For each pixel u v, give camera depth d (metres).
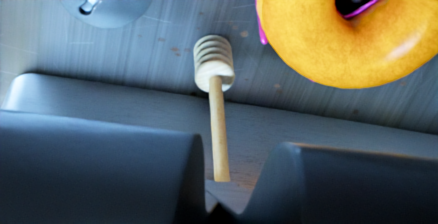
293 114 0.367
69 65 0.345
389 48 0.299
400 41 0.296
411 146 0.371
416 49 0.295
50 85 0.337
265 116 0.359
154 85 0.357
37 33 0.329
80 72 0.349
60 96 0.332
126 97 0.344
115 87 0.348
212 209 0.058
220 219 0.063
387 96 0.368
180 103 0.351
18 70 0.346
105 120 0.326
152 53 0.341
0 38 0.330
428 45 0.293
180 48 0.340
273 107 0.372
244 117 0.354
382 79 0.308
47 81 0.339
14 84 0.336
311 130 0.359
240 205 0.062
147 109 0.340
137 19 0.326
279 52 0.303
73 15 0.303
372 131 0.373
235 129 0.344
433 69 0.354
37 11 0.319
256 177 0.319
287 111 0.370
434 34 0.289
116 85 0.352
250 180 0.317
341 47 0.299
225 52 0.326
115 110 0.334
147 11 0.322
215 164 0.279
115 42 0.335
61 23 0.325
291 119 0.363
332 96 0.367
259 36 0.336
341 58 0.301
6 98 0.329
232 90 0.362
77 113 0.325
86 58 0.342
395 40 0.297
